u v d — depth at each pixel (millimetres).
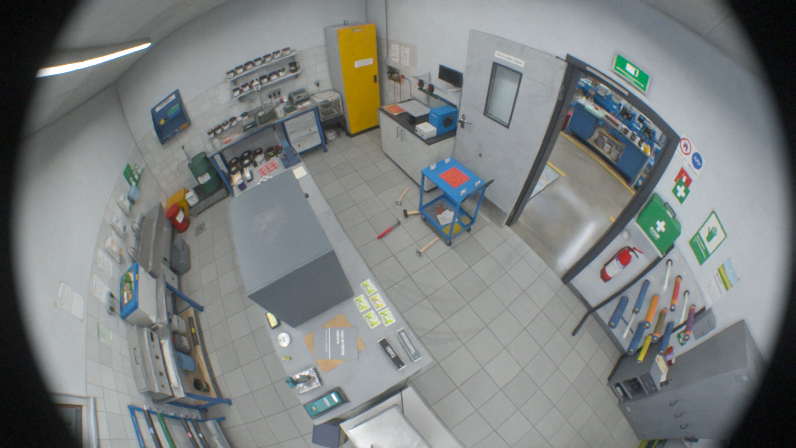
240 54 2360
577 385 1638
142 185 2025
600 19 770
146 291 1239
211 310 2156
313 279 1108
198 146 2847
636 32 560
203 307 2157
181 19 958
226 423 1345
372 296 1485
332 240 1743
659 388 748
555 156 3882
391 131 3165
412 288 2434
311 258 1018
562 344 1958
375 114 3975
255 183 2152
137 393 509
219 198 3169
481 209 3022
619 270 1513
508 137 2125
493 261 2607
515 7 1316
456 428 1563
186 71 1902
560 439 1275
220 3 1406
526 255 2641
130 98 1278
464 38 1992
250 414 1501
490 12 1547
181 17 891
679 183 821
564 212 3047
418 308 2302
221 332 2013
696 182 638
